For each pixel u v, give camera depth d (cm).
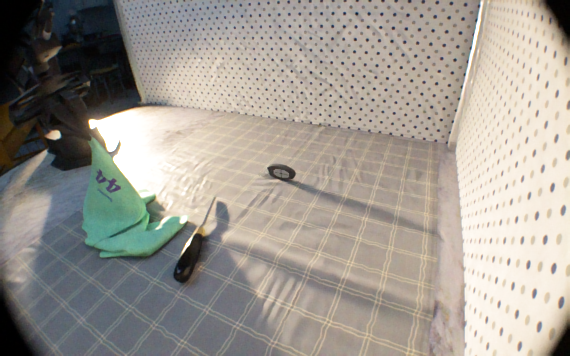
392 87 72.9
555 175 20.1
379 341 32.6
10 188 65.8
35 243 48.2
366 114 80.2
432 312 34.7
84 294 39.1
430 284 38.8
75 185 65.3
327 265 42.4
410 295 37.2
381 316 35.3
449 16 58.2
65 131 41.7
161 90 110.8
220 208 55.5
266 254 44.0
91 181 48.1
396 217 51.0
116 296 38.9
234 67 90.4
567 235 16.6
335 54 74.6
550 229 19.3
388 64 70.2
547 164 21.8
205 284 40.7
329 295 38.4
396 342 32.3
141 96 115.9
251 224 51.2
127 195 47.7
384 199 55.6
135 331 34.4
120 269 43.2
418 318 34.5
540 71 25.4
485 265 32.1
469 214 45.0
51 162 74.8
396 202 54.6
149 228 51.0
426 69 66.8
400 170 64.2
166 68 103.1
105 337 33.5
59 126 41.1
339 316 35.7
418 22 61.8
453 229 47.7
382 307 36.2
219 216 53.4
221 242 47.3
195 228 50.5
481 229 37.0
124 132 91.9
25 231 51.2
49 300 37.8
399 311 35.5
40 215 55.6
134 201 48.5
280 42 79.2
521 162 27.9
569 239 16.2
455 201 54.0
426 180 60.4
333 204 55.0
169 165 70.9
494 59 45.5
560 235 17.6
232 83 94.2
